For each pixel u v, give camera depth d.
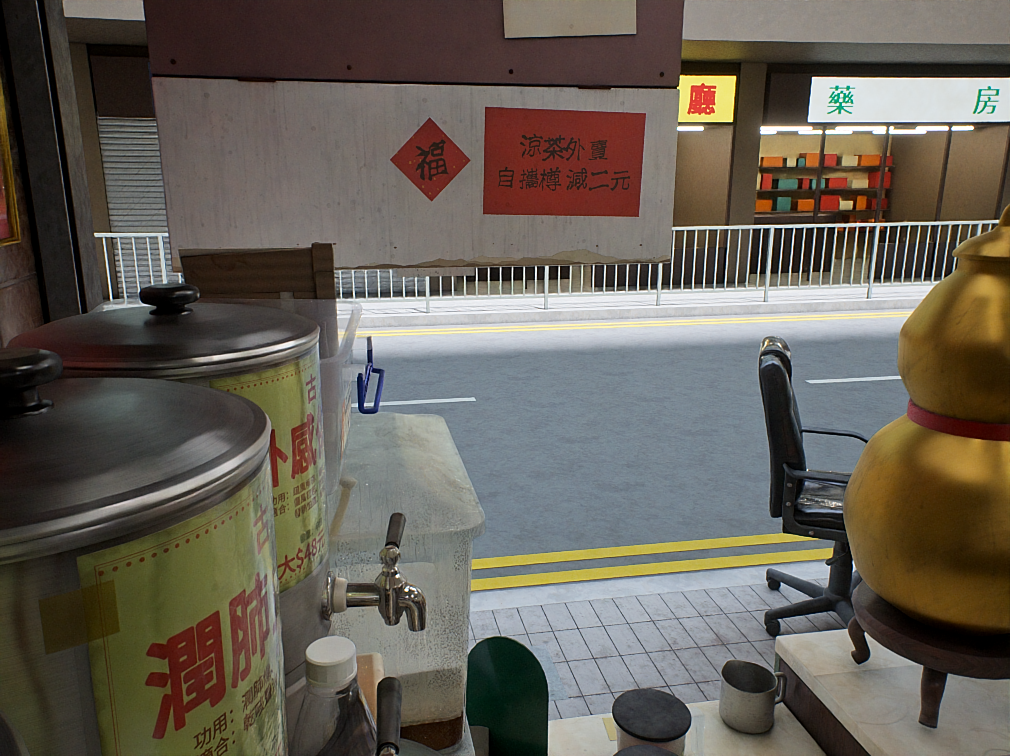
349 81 1.180
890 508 1.172
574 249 1.289
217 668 0.325
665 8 1.231
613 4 1.213
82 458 0.299
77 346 0.502
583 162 1.258
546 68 1.219
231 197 1.176
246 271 0.971
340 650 0.526
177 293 0.560
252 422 0.365
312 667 0.516
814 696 1.347
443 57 1.188
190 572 0.307
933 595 1.150
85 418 0.333
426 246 1.245
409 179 1.216
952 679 1.344
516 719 1.270
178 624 0.306
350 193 1.205
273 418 0.539
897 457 1.183
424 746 0.820
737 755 1.311
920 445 1.169
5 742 0.164
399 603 0.630
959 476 1.116
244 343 0.524
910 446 1.179
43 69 1.060
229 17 1.125
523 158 1.240
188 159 1.154
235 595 0.331
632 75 1.245
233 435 0.342
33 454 0.298
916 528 1.139
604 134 1.254
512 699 1.264
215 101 1.143
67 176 1.122
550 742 1.337
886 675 1.351
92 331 0.526
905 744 1.193
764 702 1.344
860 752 1.234
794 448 2.868
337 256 1.224
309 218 1.203
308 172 1.187
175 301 0.560
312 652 0.524
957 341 1.107
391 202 1.219
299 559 0.579
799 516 2.921
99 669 0.286
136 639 0.293
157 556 0.294
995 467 1.107
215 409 0.364
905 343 1.185
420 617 0.635
